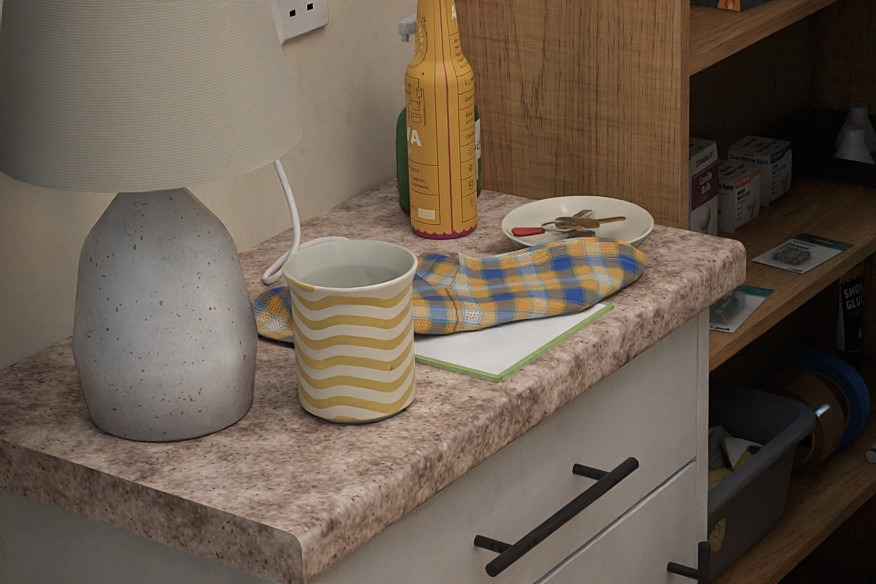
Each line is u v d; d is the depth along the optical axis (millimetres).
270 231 1776
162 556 1408
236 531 1341
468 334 1570
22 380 1532
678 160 1837
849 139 2369
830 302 2627
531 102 1906
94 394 1435
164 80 1309
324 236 1774
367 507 1361
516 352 1538
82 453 1422
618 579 1713
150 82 1307
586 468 1614
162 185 1320
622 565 1715
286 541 1318
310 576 1325
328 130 1814
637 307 1616
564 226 1709
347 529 1348
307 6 1756
